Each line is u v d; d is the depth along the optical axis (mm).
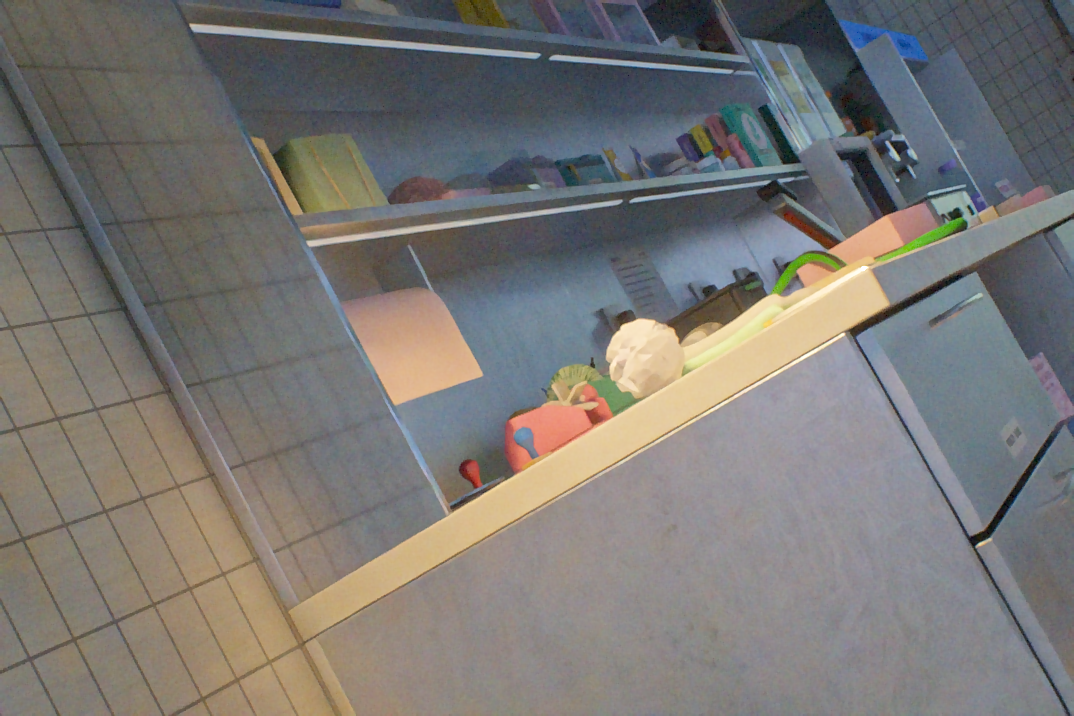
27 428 1622
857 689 1552
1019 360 2024
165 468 1763
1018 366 2000
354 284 2194
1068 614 1600
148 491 1722
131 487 1704
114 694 1542
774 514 1563
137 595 1632
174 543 1715
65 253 1804
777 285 2308
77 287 1792
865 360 1525
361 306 1944
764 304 1735
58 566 1565
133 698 1560
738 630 1593
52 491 1607
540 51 2734
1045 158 6435
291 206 1931
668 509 1607
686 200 3132
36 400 1652
